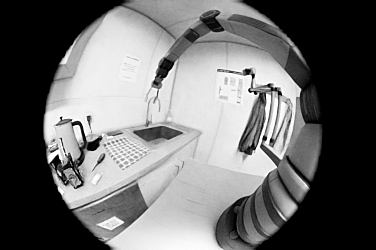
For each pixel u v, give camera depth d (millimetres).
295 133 306
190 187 236
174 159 667
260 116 560
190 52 935
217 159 1035
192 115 1123
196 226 97
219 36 554
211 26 100
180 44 188
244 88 716
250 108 730
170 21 376
